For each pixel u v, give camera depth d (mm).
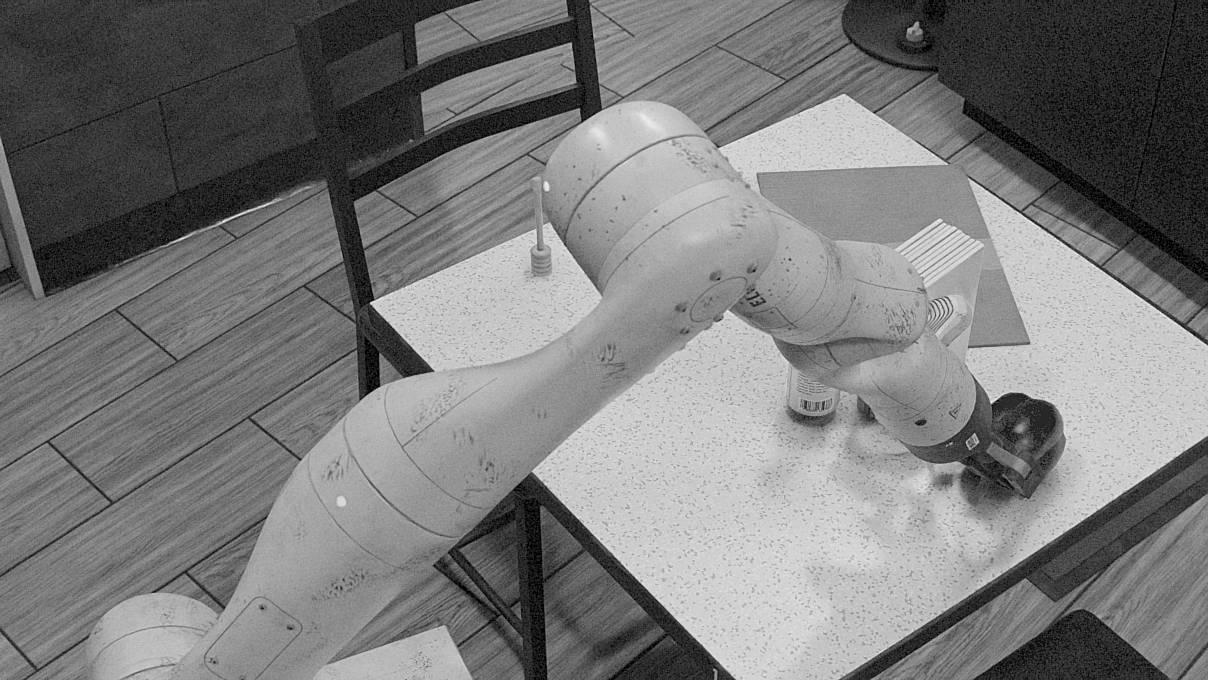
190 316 2757
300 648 936
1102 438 1479
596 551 1409
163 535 2405
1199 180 2618
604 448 1479
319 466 910
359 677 1367
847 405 1514
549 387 857
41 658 2238
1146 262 2831
